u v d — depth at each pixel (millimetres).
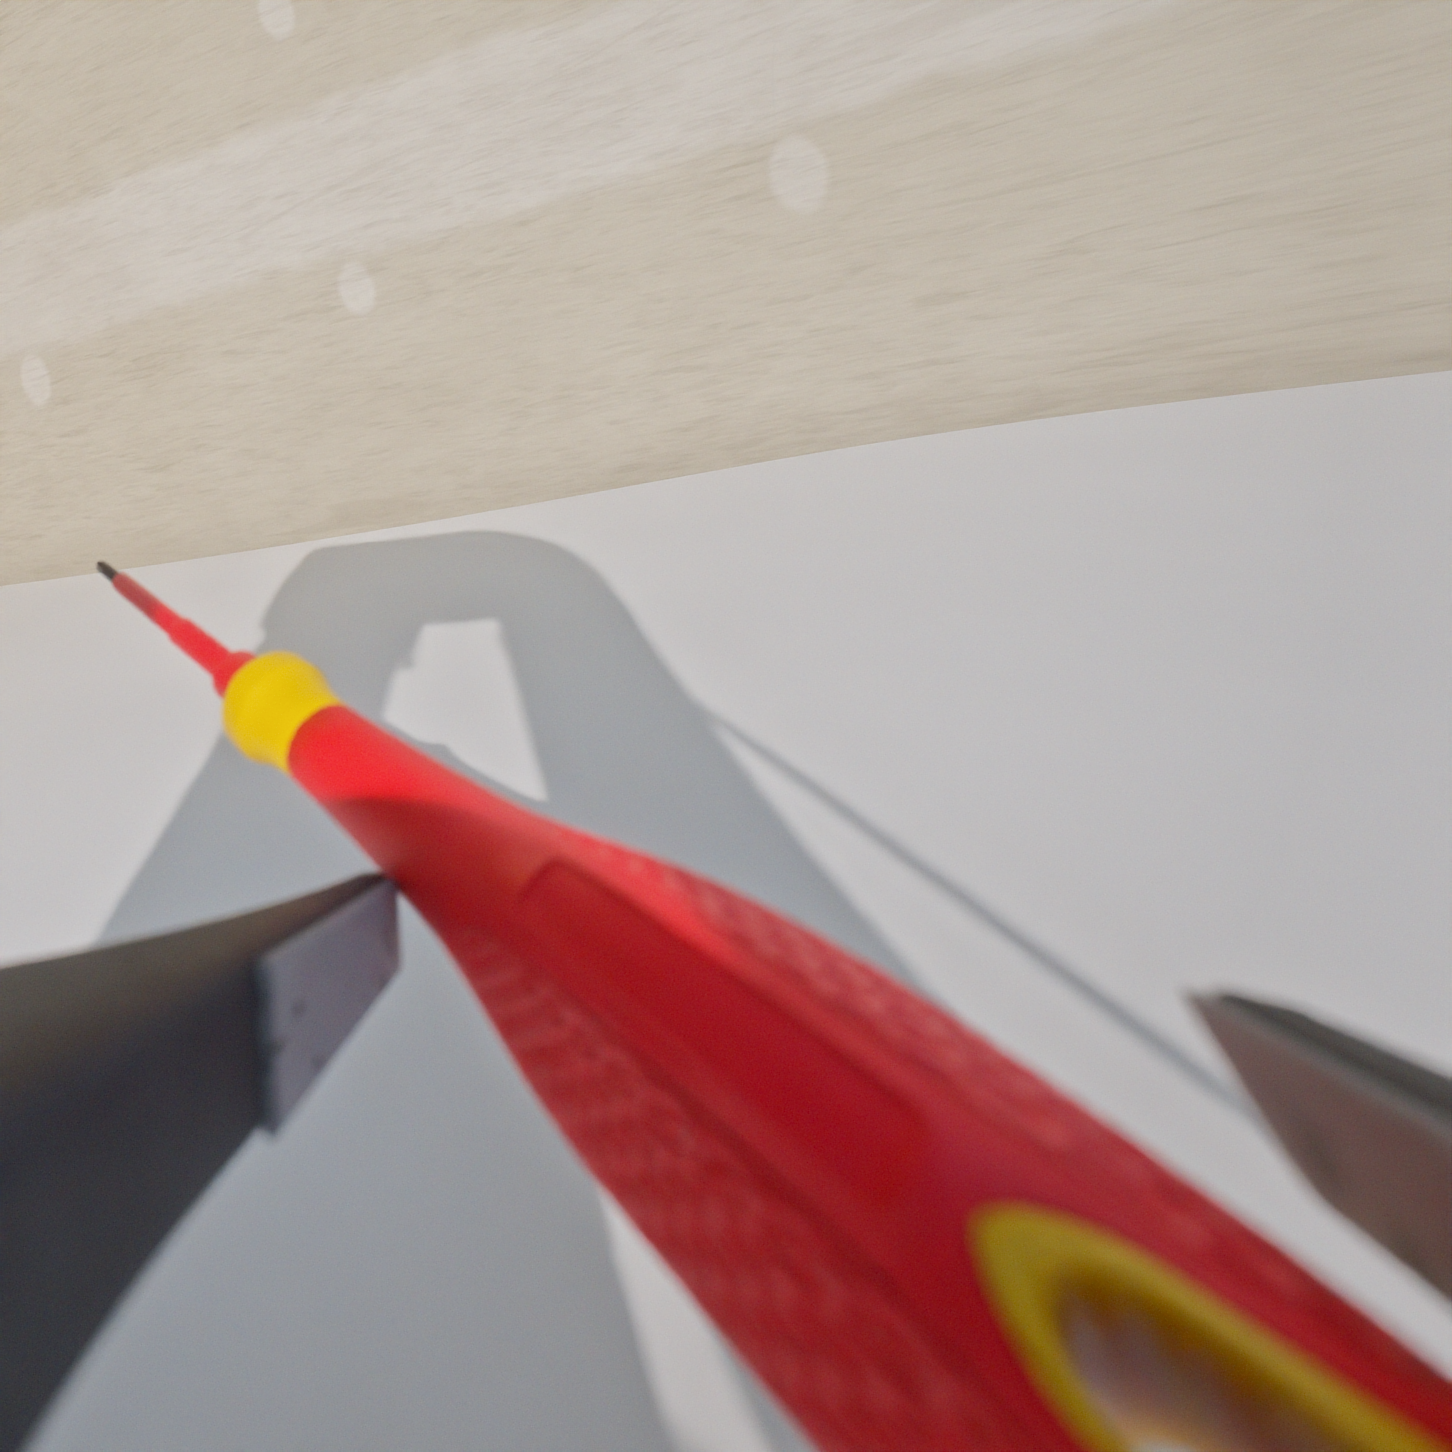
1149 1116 158
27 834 379
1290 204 516
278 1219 168
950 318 586
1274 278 523
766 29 607
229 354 883
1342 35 501
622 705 340
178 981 52
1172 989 177
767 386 651
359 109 773
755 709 304
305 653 519
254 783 374
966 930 194
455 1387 138
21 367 1010
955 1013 177
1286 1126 50
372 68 760
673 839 249
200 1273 162
